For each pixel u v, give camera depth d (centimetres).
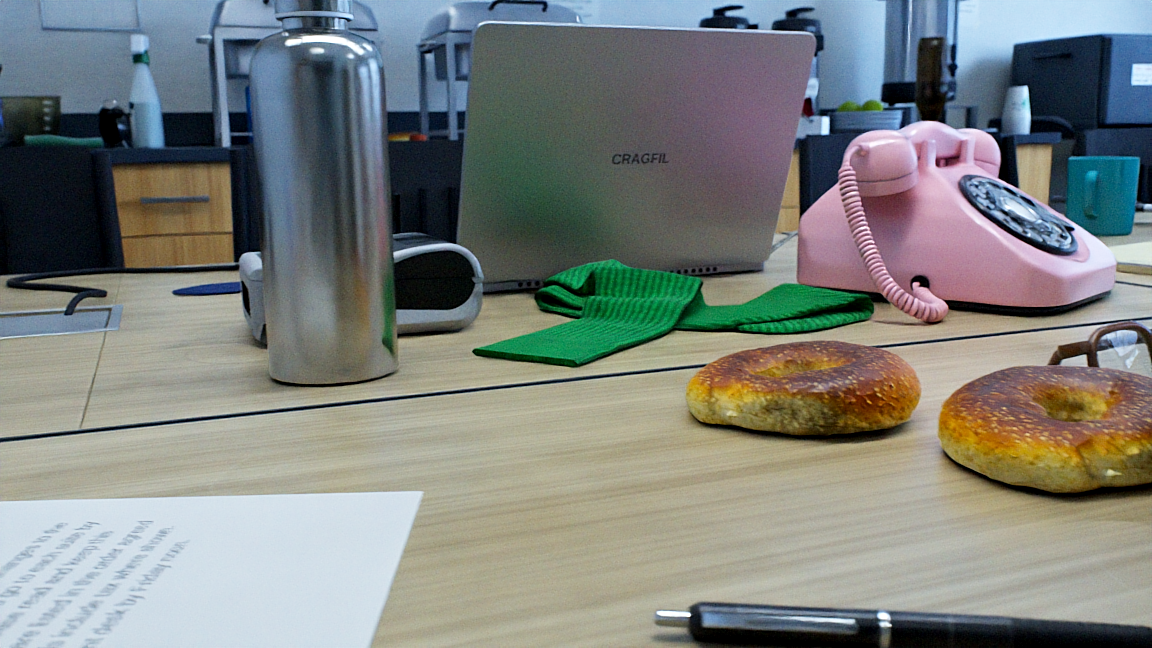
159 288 96.0
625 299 73.7
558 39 81.2
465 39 251.4
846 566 32.2
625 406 51.7
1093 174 126.5
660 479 40.6
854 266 82.8
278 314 56.6
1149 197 209.4
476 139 82.1
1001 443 38.9
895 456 43.1
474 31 78.1
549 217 88.3
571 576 31.8
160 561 33.2
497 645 27.6
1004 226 77.3
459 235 85.4
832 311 75.1
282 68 53.7
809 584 31.0
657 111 88.0
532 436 46.7
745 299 84.5
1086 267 77.7
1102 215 128.8
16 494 40.0
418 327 70.9
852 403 44.9
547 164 85.8
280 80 53.8
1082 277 76.5
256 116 55.3
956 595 30.1
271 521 36.5
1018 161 315.2
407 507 37.7
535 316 78.0
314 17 55.0
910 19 319.5
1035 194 319.8
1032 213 81.9
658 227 93.6
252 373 60.3
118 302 87.9
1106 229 129.0
